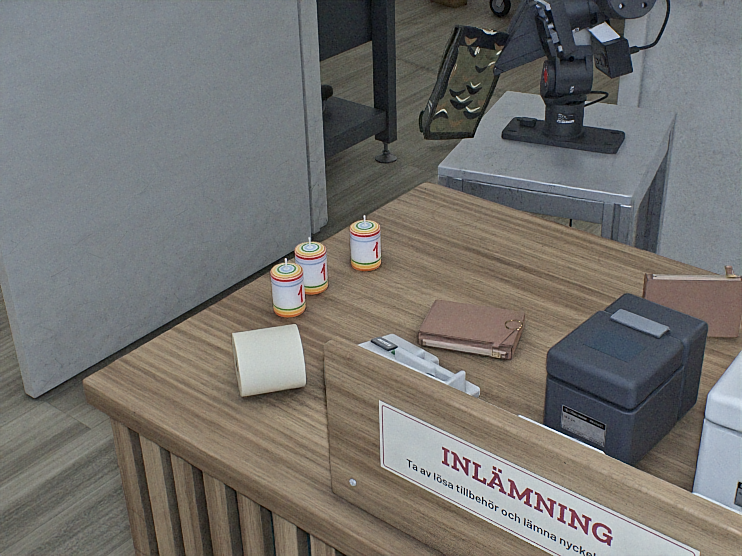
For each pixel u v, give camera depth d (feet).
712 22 7.615
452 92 4.523
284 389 3.937
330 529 3.410
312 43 10.625
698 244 8.416
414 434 3.108
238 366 3.840
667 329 3.575
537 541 2.959
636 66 8.079
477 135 5.856
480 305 4.458
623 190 5.241
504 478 2.940
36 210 8.500
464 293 4.542
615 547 2.778
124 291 9.490
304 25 10.399
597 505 2.758
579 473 2.754
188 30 9.146
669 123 5.934
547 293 4.526
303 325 4.361
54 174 8.528
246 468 3.618
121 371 4.116
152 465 4.081
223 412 3.883
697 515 2.564
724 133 7.900
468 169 5.488
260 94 10.061
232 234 10.350
